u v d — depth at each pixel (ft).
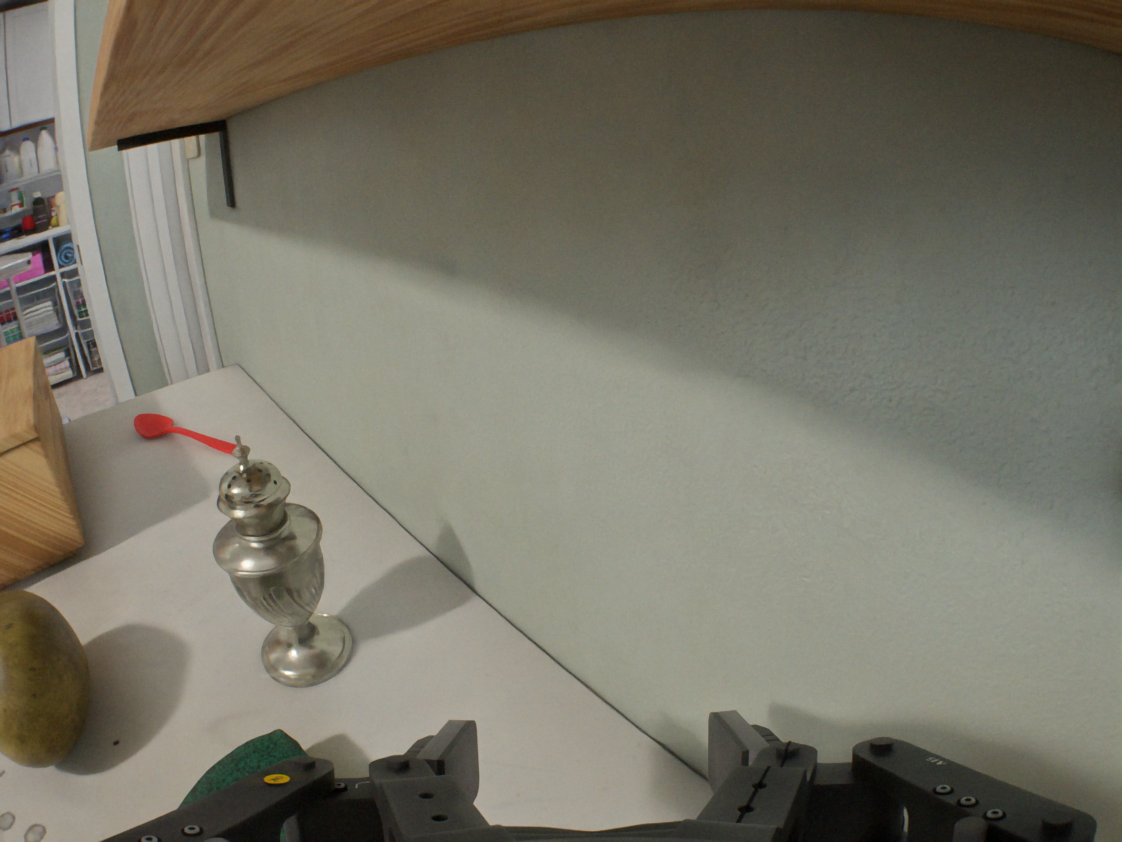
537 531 0.858
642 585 0.718
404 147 0.780
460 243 0.759
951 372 0.363
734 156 0.434
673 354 0.562
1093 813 0.316
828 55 0.339
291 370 1.547
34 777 0.631
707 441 0.567
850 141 0.358
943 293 0.349
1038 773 0.364
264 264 1.460
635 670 0.793
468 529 1.028
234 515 0.731
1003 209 0.293
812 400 0.464
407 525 1.248
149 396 1.855
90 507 1.274
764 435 0.513
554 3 0.391
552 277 0.651
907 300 0.372
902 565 0.441
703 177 0.464
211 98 0.814
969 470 0.373
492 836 0.205
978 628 0.395
